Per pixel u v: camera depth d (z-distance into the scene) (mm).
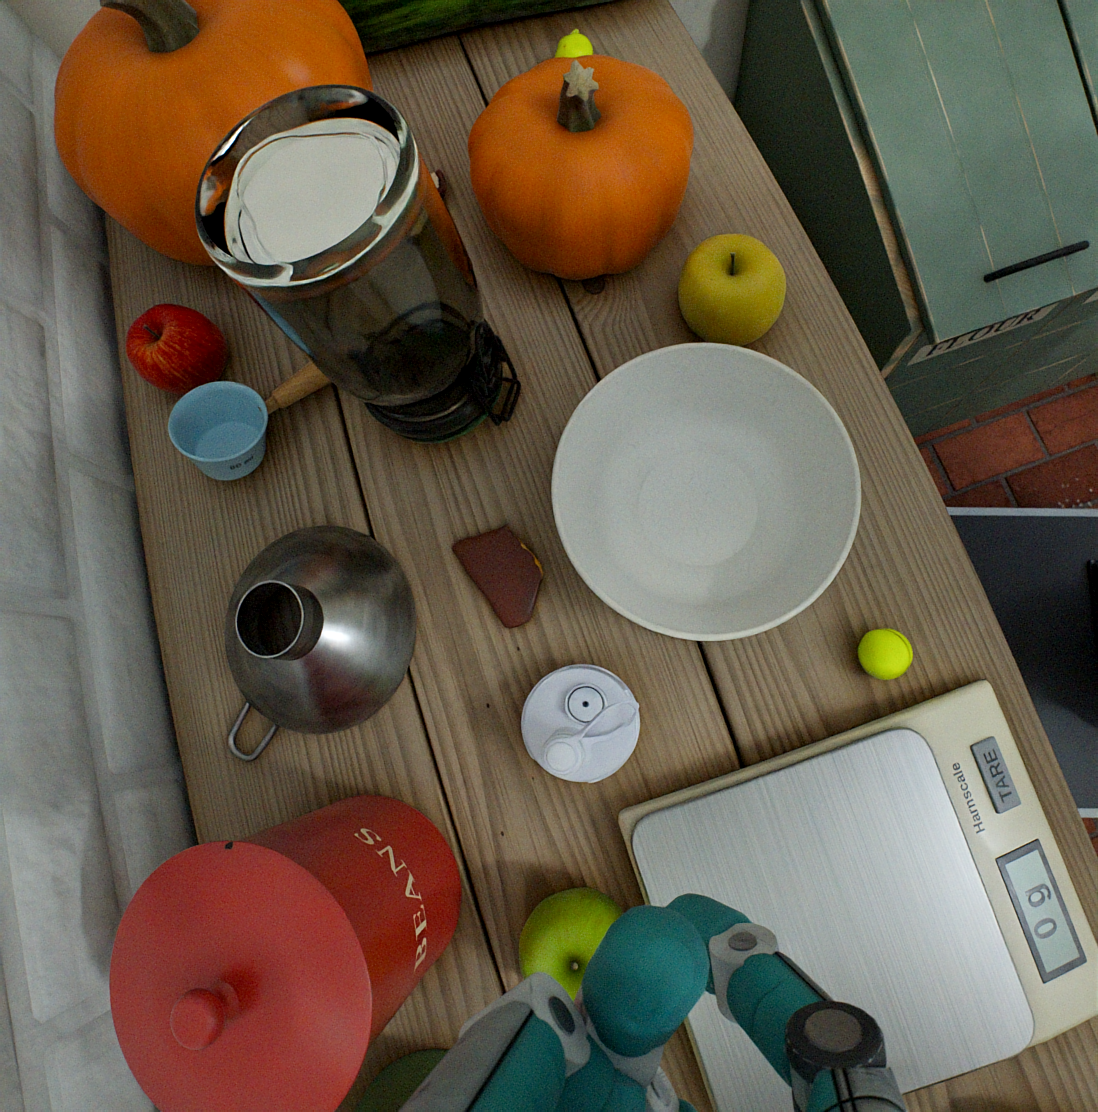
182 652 449
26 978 283
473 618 424
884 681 378
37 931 294
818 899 333
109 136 378
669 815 354
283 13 381
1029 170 639
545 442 442
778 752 379
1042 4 615
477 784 401
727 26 770
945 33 623
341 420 471
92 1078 291
